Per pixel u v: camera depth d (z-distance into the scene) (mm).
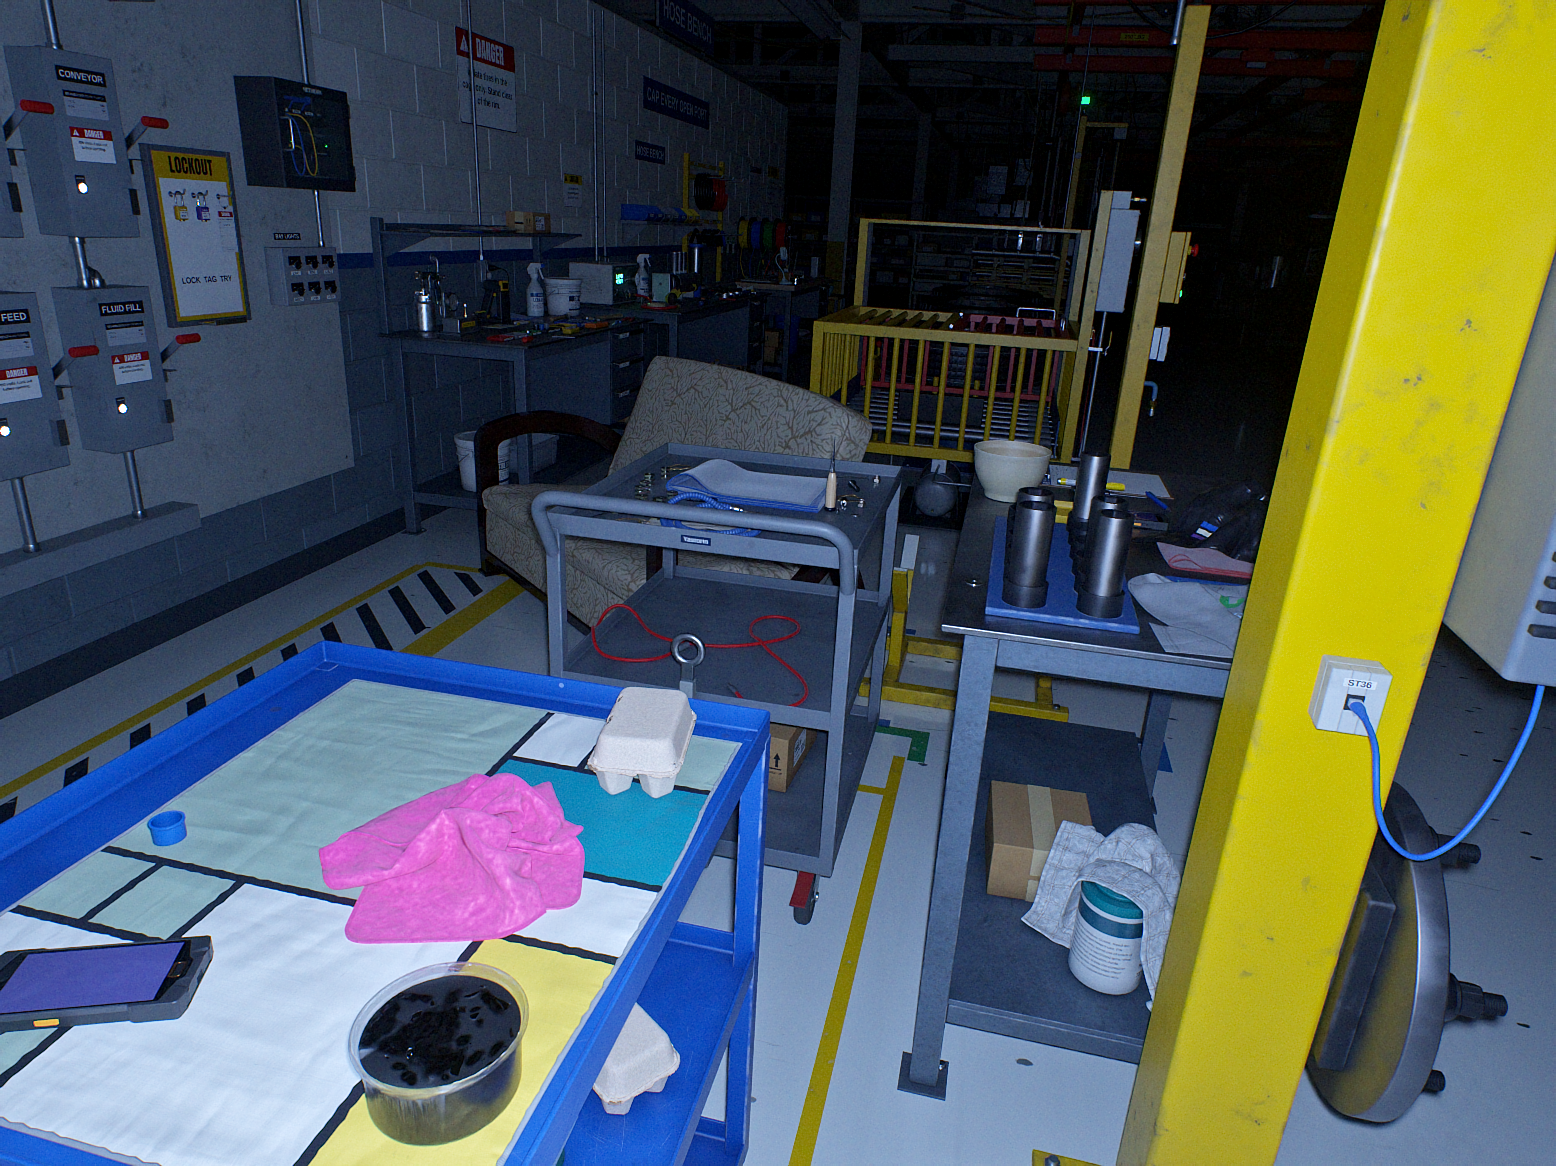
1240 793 1100
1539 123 840
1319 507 981
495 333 4403
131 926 818
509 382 5159
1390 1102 1053
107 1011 715
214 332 3305
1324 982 1149
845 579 1766
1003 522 1879
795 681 2087
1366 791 1064
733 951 1273
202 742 1098
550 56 5330
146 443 2958
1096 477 1786
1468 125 852
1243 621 1169
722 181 7999
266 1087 677
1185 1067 1232
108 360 2798
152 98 2963
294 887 874
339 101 3531
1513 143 849
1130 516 1401
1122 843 1786
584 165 5899
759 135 9498
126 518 3028
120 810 970
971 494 2116
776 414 3429
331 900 860
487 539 3950
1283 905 1130
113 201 2750
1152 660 1394
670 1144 1030
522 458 4251
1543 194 856
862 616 2455
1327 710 1006
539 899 859
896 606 3257
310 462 3849
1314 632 1022
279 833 947
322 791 1018
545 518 1847
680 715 1074
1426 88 851
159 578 3237
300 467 3797
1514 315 890
